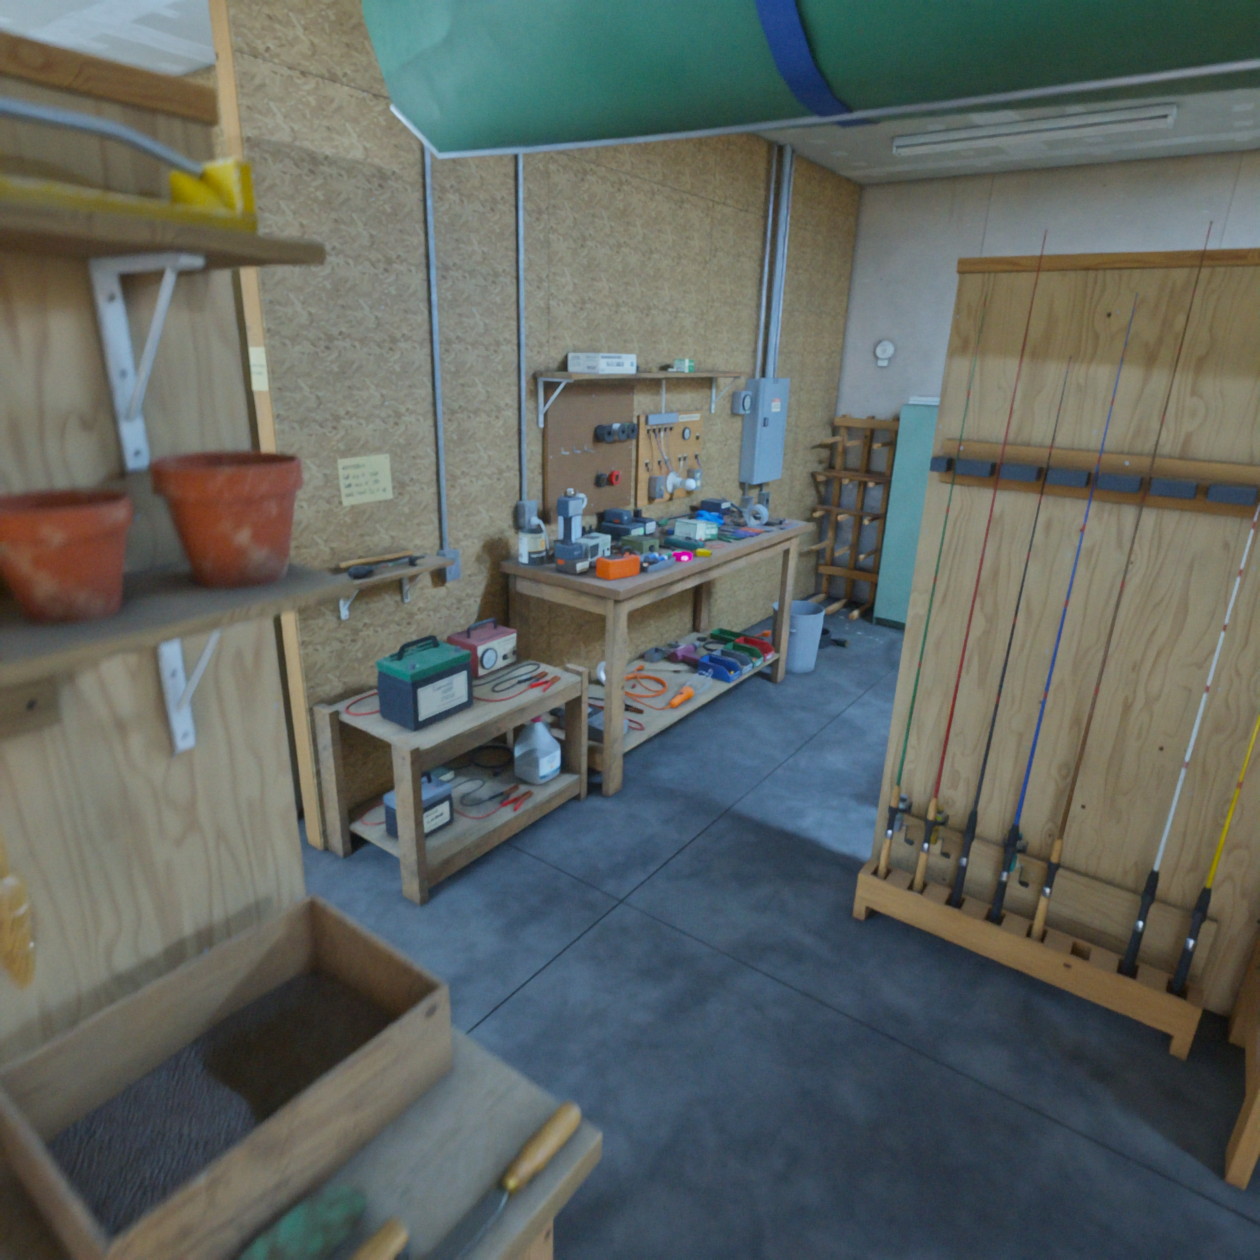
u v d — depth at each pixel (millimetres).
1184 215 4335
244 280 2293
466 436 2991
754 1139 1872
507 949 2436
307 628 2620
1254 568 1967
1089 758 2301
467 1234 805
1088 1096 2008
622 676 3160
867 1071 2059
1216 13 801
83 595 745
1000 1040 2165
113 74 809
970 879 2583
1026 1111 1963
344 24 2291
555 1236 1655
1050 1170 1821
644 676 3999
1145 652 2151
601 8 1136
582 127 1357
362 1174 872
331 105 2311
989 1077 2053
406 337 2685
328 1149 856
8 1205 830
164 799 1018
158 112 852
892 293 5310
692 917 2598
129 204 689
